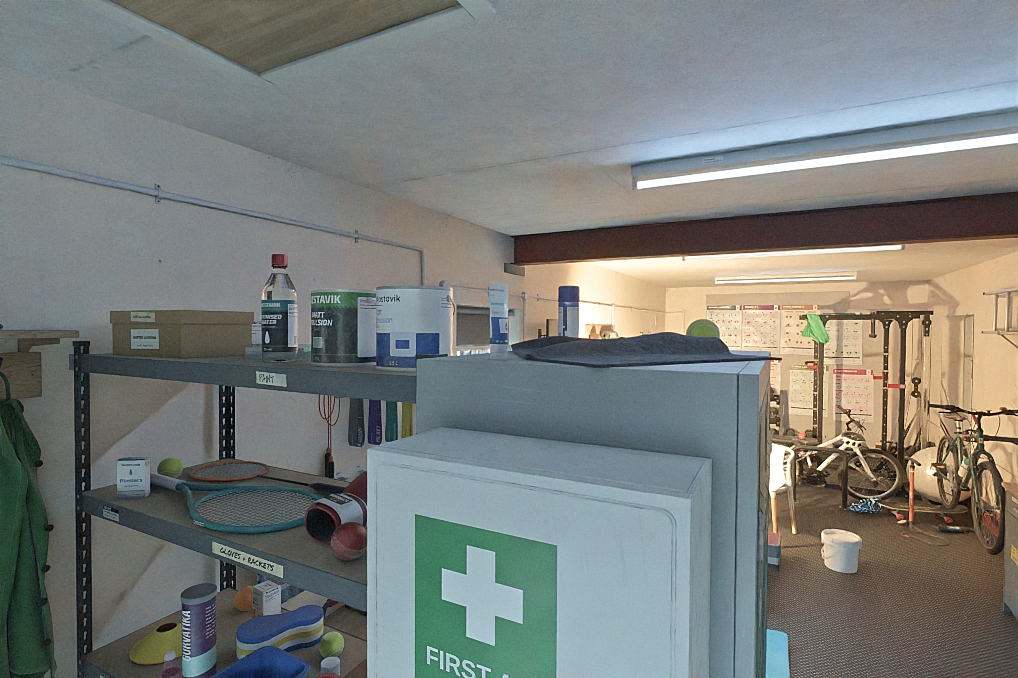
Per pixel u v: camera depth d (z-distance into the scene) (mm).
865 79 1365
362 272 2449
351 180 2343
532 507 510
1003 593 3385
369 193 2483
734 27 1131
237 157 1882
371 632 612
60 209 1425
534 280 4141
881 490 5756
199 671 1266
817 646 3019
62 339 1433
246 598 1650
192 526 1196
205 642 1273
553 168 2149
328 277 2267
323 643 1420
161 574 1671
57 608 1431
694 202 2724
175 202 1693
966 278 5605
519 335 3919
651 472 515
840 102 1505
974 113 1577
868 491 5812
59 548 1433
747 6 1057
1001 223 2546
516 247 3813
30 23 1129
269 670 1325
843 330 7543
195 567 1768
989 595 3606
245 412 1925
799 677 2751
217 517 1253
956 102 1501
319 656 1446
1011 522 3296
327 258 2260
